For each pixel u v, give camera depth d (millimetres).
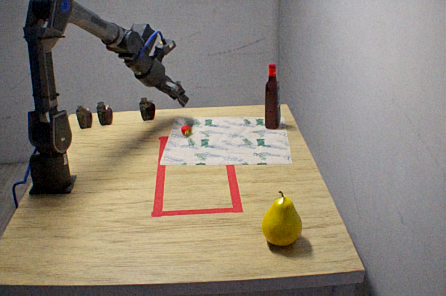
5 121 3108
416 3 1116
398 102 1280
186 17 2950
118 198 1141
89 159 1328
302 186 1172
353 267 895
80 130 1511
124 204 1117
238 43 3032
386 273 1411
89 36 2948
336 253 936
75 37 2943
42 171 1159
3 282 865
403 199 1277
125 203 1121
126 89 3092
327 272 886
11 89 3031
